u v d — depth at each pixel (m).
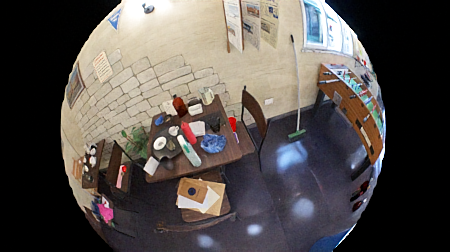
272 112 1.753
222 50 1.010
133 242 0.933
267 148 1.630
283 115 1.849
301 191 1.193
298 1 0.602
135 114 1.219
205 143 0.875
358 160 1.105
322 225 0.827
